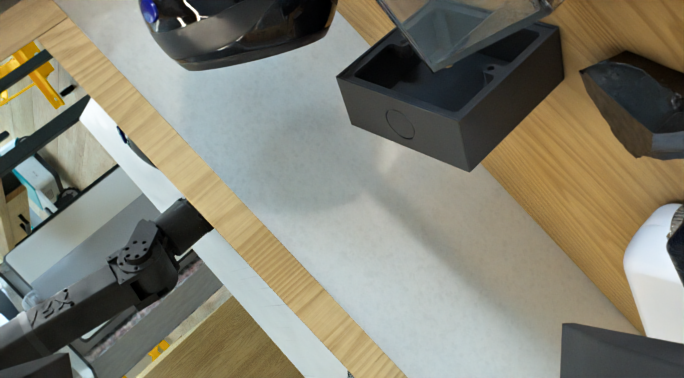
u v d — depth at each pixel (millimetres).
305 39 433
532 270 580
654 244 455
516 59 443
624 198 507
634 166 483
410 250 557
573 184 533
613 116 444
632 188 496
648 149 437
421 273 555
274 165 545
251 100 553
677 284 441
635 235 471
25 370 108
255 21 410
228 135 541
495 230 580
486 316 560
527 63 441
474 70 496
